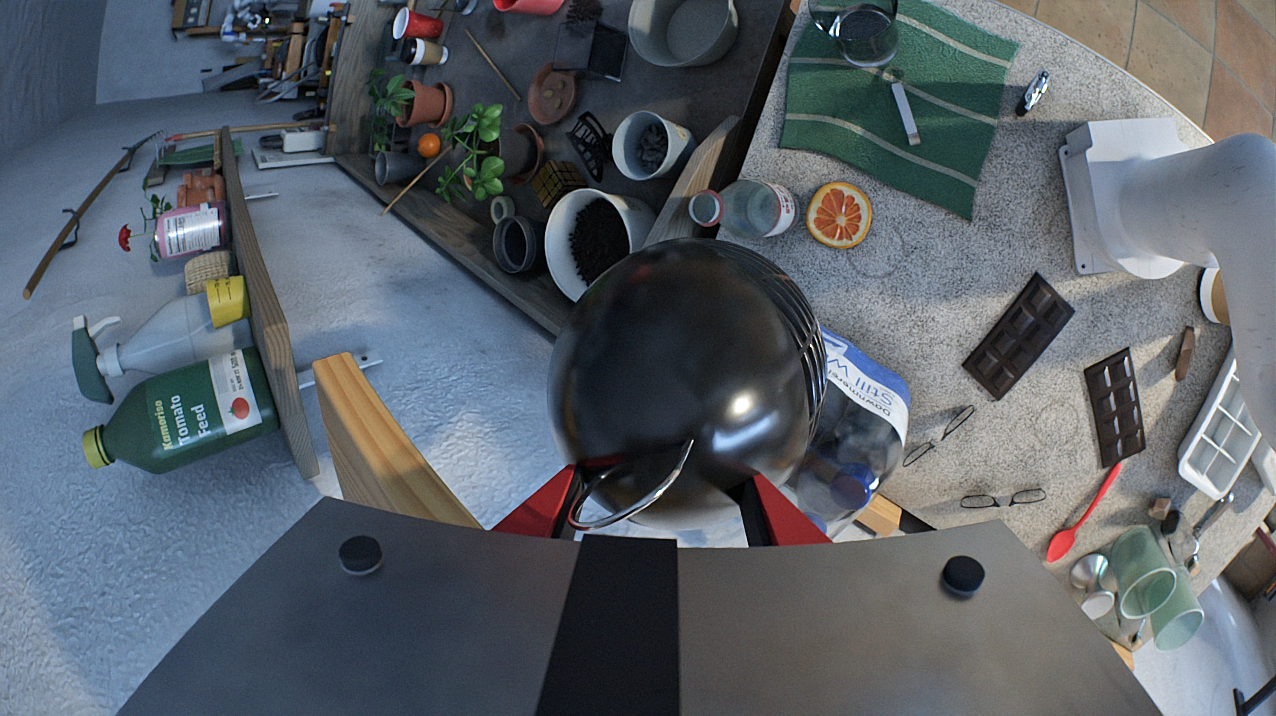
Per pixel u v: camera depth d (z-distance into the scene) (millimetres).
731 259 143
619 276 138
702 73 523
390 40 970
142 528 169
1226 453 175
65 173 448
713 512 113
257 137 1198
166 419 196
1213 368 198
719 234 530
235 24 2162
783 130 446
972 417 400
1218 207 84
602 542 53
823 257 464
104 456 144
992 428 388
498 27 711
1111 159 210
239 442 255
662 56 515
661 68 553
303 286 545
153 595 137
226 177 432
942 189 367
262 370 282
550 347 632
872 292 441
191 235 327
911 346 428
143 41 1372
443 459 399
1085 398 315
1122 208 207
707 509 110
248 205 700
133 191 561
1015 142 310
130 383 257
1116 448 288
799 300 148
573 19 606
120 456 157
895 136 381
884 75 367
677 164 528
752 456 108
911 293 416
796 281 489
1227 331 180
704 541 413
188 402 218
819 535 83
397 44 955
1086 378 310
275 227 662
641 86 579
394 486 125
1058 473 343
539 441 467
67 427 157
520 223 646
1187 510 221
